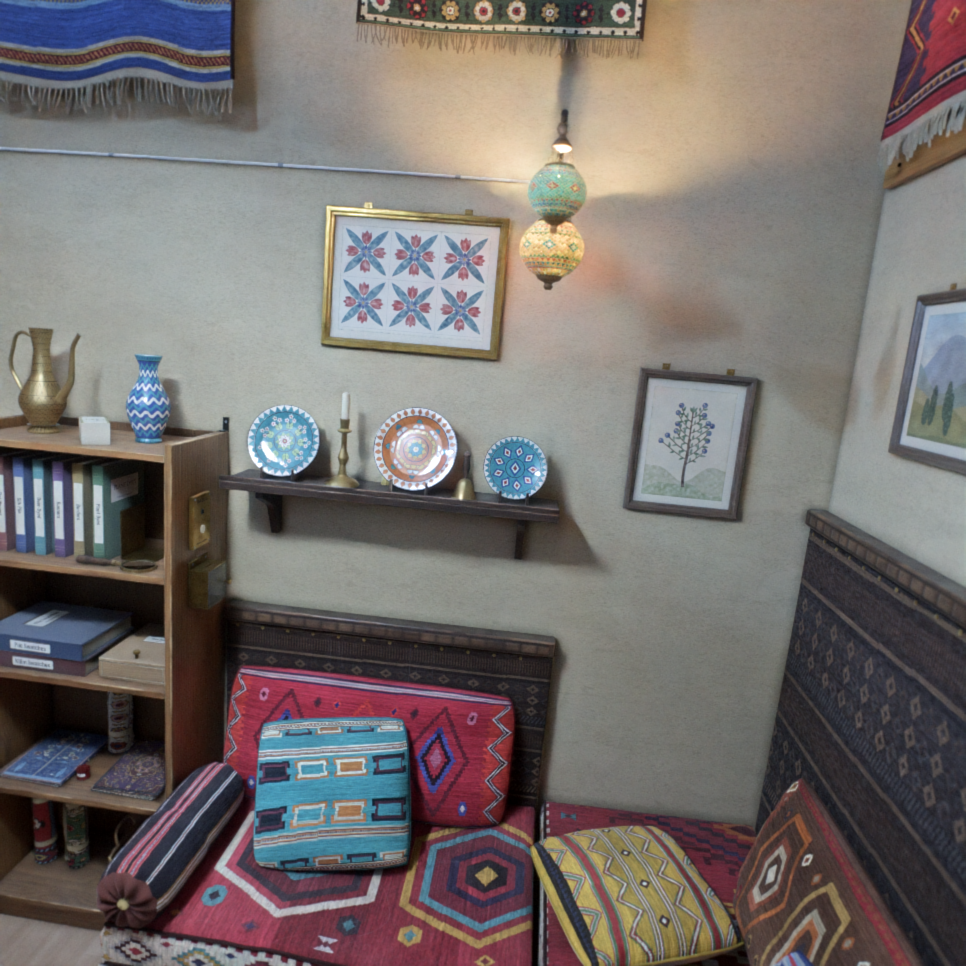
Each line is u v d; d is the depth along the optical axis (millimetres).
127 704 2221
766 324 1928
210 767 1979
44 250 2065
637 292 1942
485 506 1884
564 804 2205
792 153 1844
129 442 1936
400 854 1854
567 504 2067
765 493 2011
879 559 1559
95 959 2019
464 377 2026
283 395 2082
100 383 2124
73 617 2105
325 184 1962
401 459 2005
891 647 1504
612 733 2185
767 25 1795
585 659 2148
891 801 1440
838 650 1752
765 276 1906
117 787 2032
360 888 1812
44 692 2277
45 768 2099
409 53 1882
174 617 1886
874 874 1473
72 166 2014
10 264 2082
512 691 2138
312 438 2022
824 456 1978
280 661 2187
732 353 1950
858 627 1660
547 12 1790
